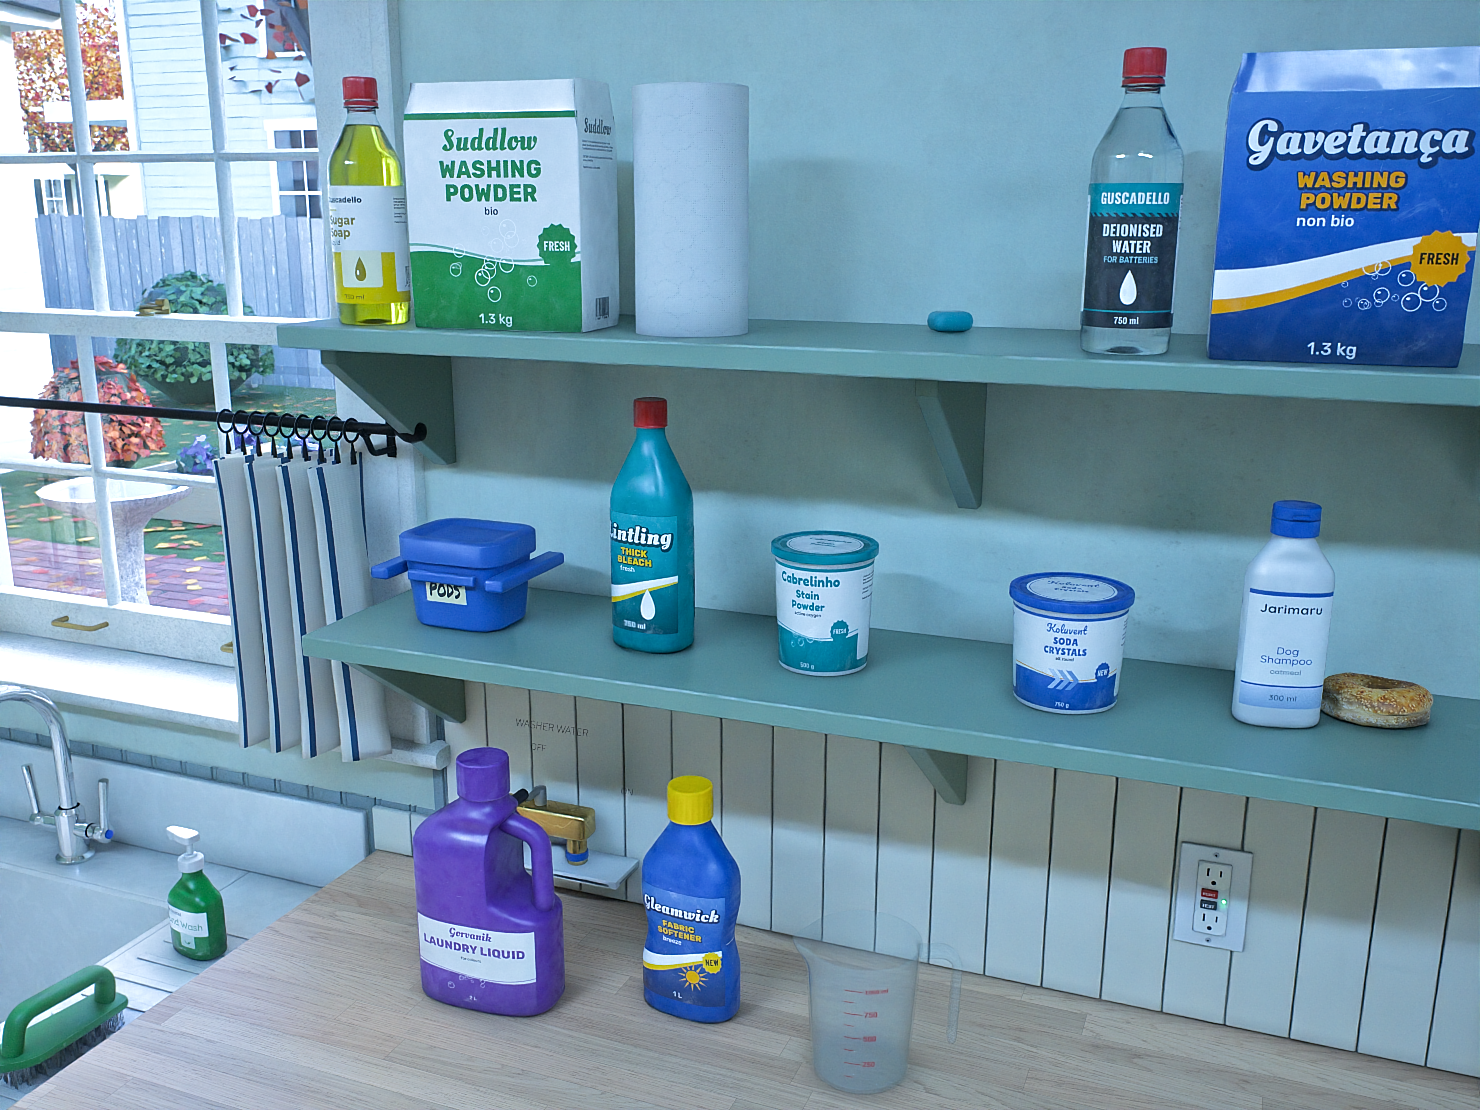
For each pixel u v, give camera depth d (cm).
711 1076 139.9
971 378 116.0
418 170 134.3
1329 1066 141.7
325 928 168.3
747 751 162.8
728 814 165.8
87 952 196.1
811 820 161.7
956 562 148.8
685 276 128.0
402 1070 140.8
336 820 189.3
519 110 129.7
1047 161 135.6
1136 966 150.6
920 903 158.8
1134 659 143.1
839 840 160.9
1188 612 140.7
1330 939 141.9
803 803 161.6
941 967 160.0
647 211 128.2
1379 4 122.0
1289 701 123.4
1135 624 143.1
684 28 146.3
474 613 150.5
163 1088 137.9
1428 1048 141.1
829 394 149.8
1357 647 135.3
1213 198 130.8
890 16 138.0
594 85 131.8
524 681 140.7
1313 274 107.7
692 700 133.7
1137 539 140.9
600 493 163.5
